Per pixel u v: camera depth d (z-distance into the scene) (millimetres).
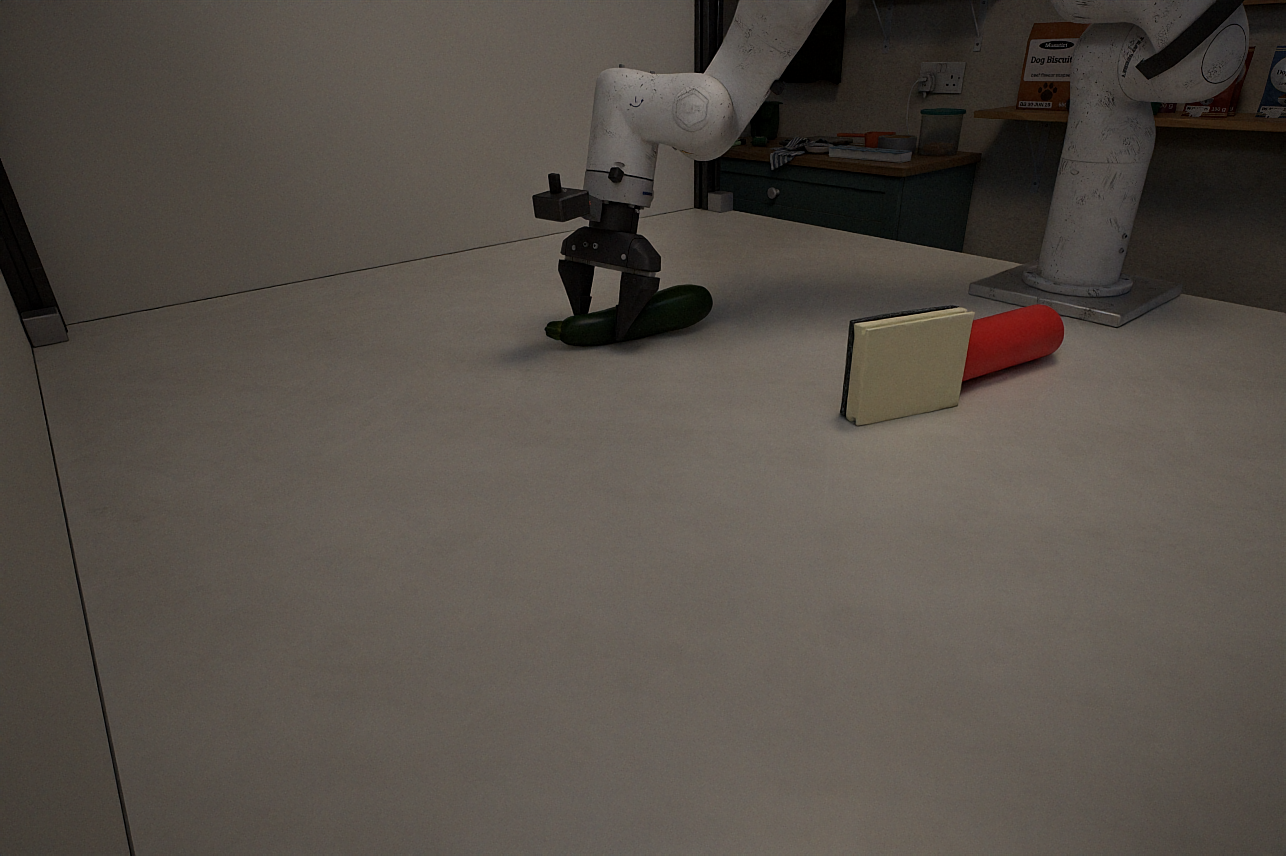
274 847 323
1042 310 767
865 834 322
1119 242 911
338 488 592
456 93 1202
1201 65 758
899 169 2008
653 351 843
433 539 526
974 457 609
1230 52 757
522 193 1334
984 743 361
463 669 414
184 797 347
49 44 886
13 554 319
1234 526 515
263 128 1051
